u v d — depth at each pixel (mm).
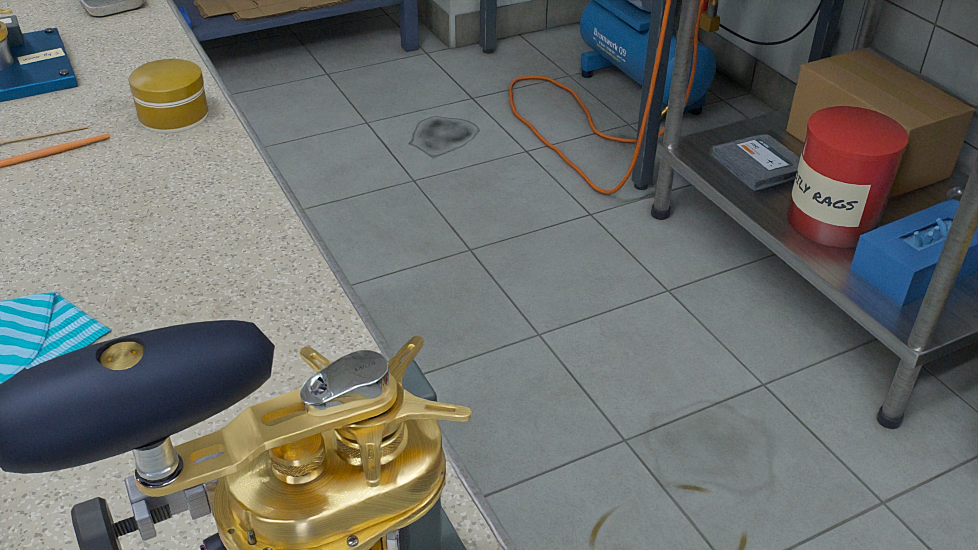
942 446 1657
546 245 2088
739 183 1958
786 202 1908
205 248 741
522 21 2881
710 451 1642
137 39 1022
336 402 340
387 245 2080
